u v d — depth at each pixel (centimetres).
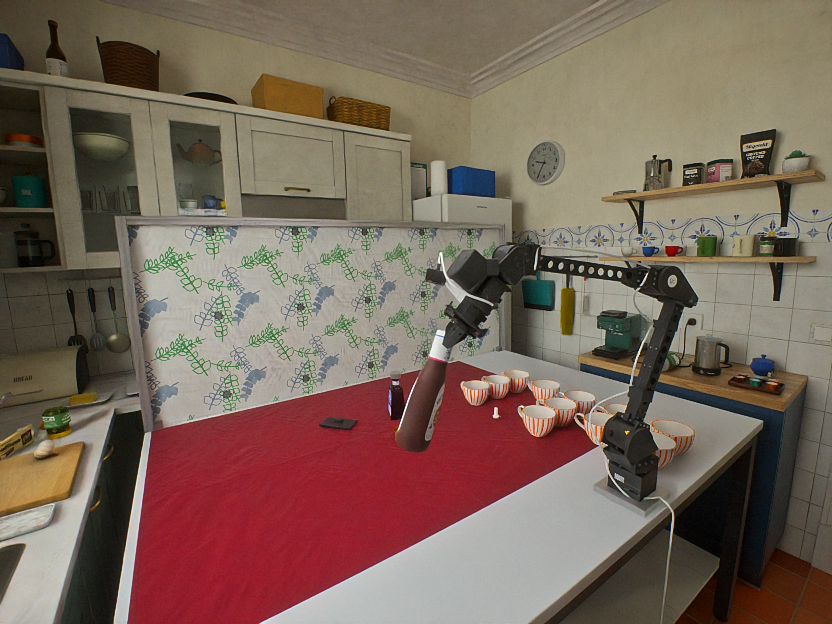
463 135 313.6
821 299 154.9
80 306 183.5
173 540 82.6
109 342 186.2
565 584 69.2
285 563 76.0
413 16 216.6
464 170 241.7
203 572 73.8
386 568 74.4
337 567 74.8
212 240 143.7
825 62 145.9
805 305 159.4
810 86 150.5
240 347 153.4
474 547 79.1
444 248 205.2
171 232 136.0
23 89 143.4
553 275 265.7
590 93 229.7
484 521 86.8
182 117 172.9
